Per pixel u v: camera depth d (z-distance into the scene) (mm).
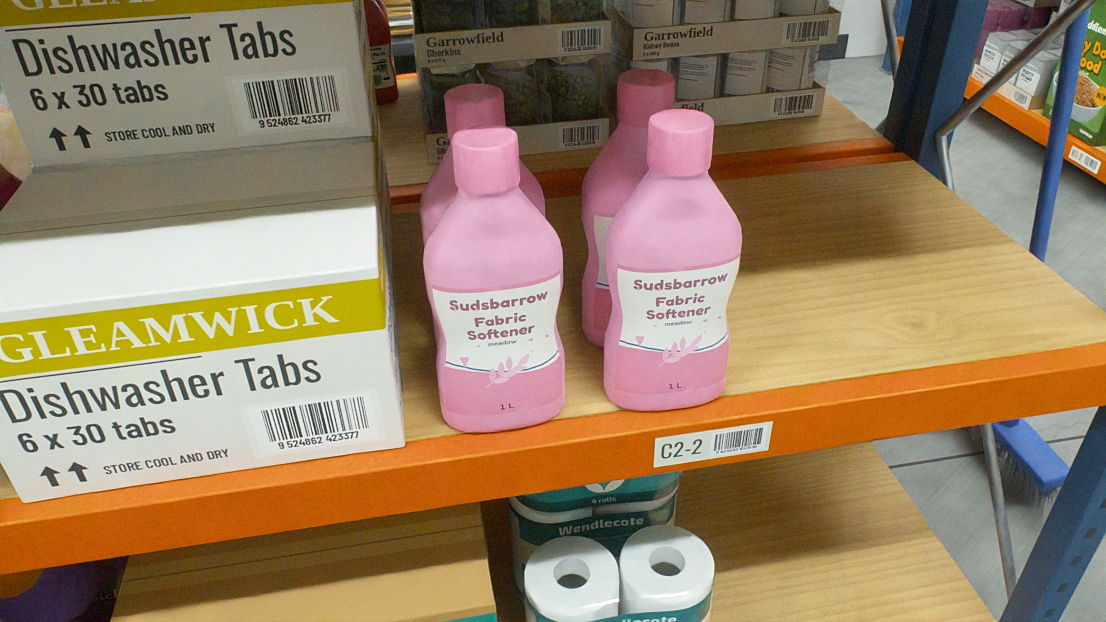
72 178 744
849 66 3247
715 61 1218
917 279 914
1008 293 888
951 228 1003
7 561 678
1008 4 2724
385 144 1240
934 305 873
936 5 1092
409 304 894
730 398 761
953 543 1369
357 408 683
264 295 608
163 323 605
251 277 602
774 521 1240
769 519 1243
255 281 600
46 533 669
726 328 721
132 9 705
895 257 952
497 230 627
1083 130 2302
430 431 732
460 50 1101
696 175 634
